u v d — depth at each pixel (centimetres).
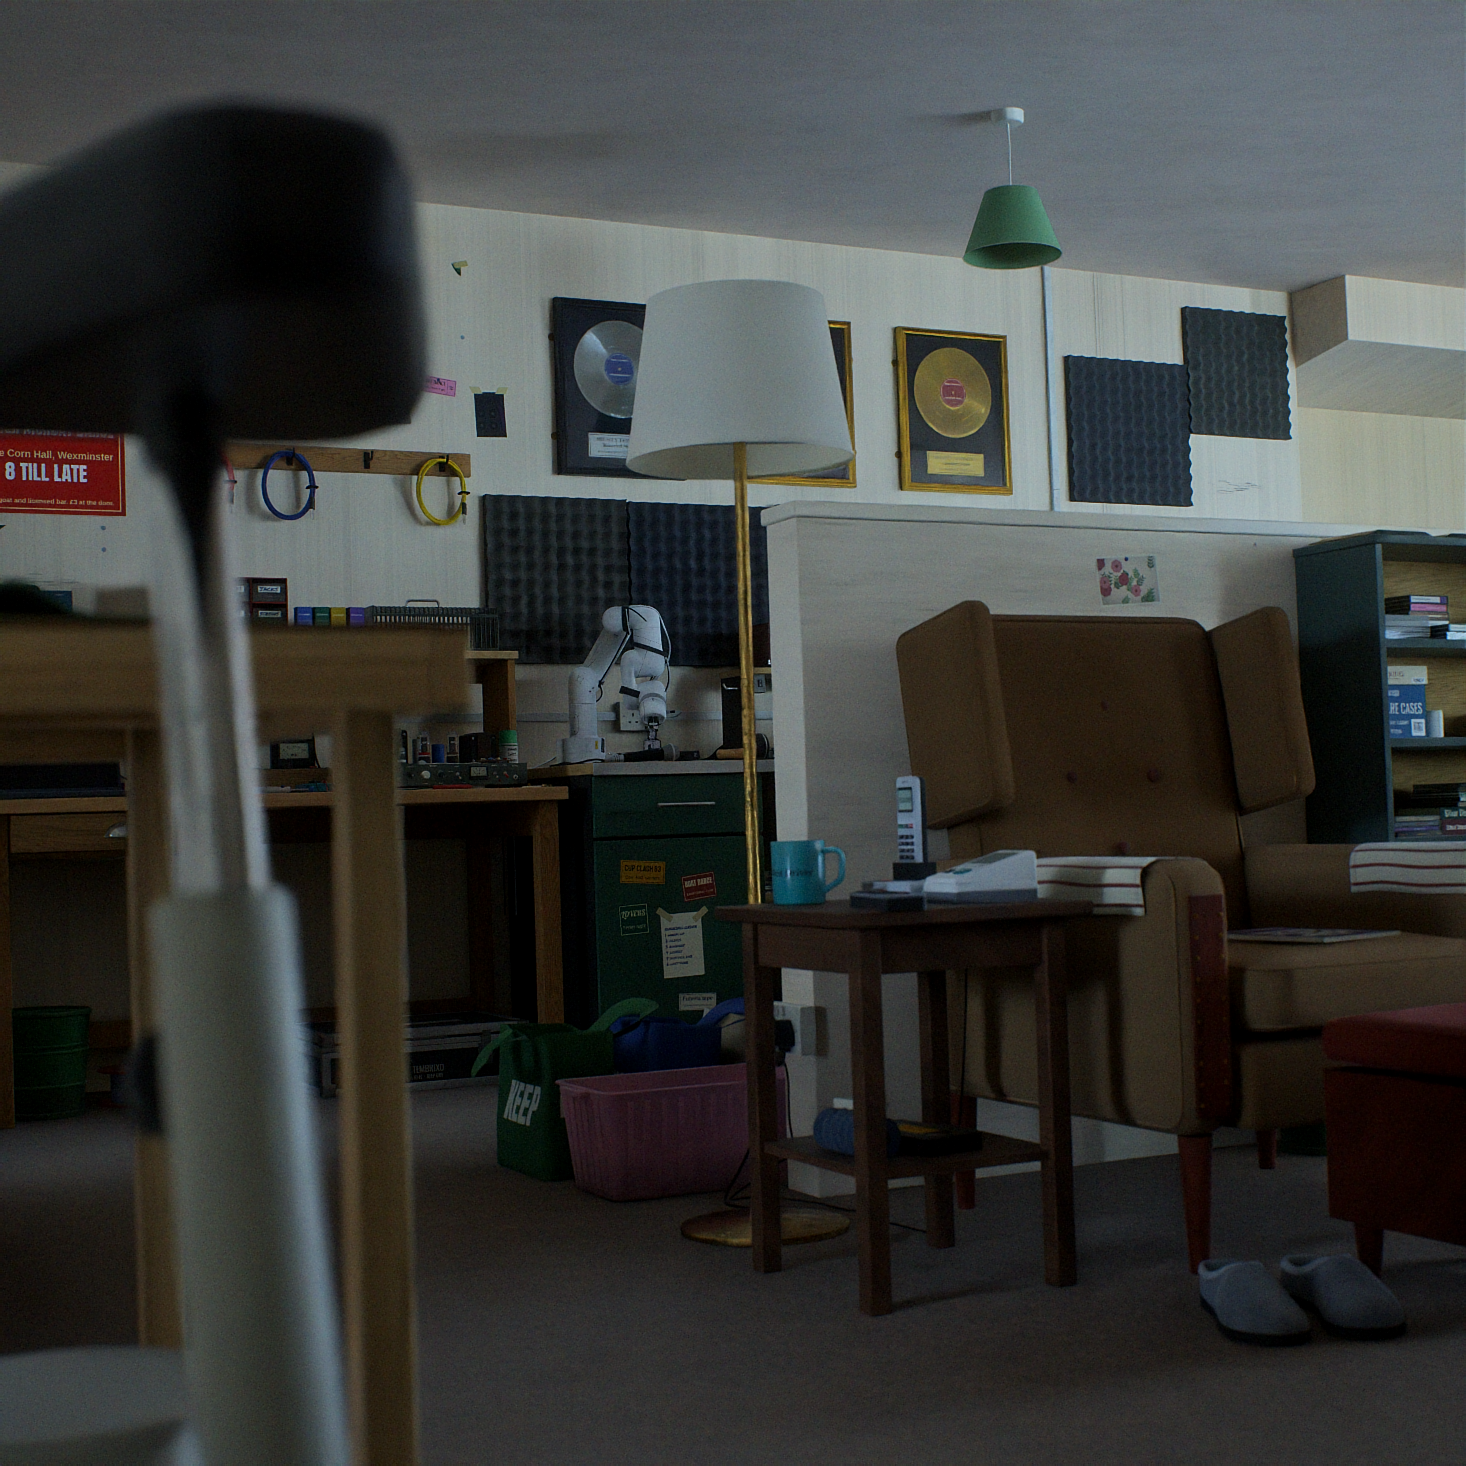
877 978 288.6
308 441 75.1
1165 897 303.4
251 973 60.9
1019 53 515.1
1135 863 309.3
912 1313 287.1
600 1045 410.2
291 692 99.0
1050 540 405.5
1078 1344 267.3
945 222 662.3
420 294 61.7
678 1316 289.8
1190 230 679.8
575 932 573.8
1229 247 702.0
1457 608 450.2
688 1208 370.5
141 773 156.7
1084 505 722.5
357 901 105.0
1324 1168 388.5
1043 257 565.4
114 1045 564.2
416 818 604.5
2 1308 306.4
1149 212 657.7
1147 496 732.9
